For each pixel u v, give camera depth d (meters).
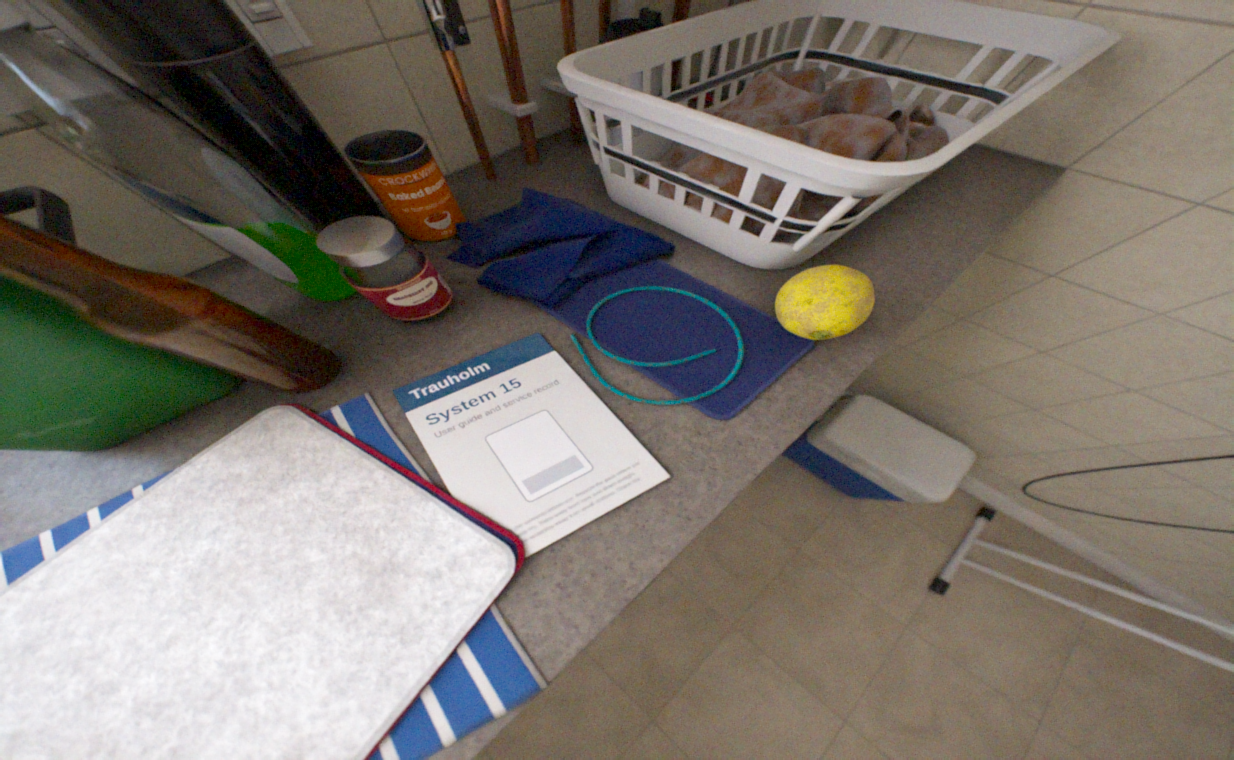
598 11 0.440
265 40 0.276
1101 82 0.402
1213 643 0.879
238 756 0.182
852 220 0.287
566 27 0.384
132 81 0.252
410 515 0.243
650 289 0.353
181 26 0.205
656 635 0.900
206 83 0.228
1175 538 0.777
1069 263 0.538
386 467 0.261
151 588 0.222
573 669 0.867
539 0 0.391
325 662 0.202
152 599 0.219
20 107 0.232
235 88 0.235
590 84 0.292
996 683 0.844
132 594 0.221
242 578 0.224
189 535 0.238
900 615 0.917
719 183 0.323
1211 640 0.882
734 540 1.014
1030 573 0.963
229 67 0.227
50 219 0.211
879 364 0.926
